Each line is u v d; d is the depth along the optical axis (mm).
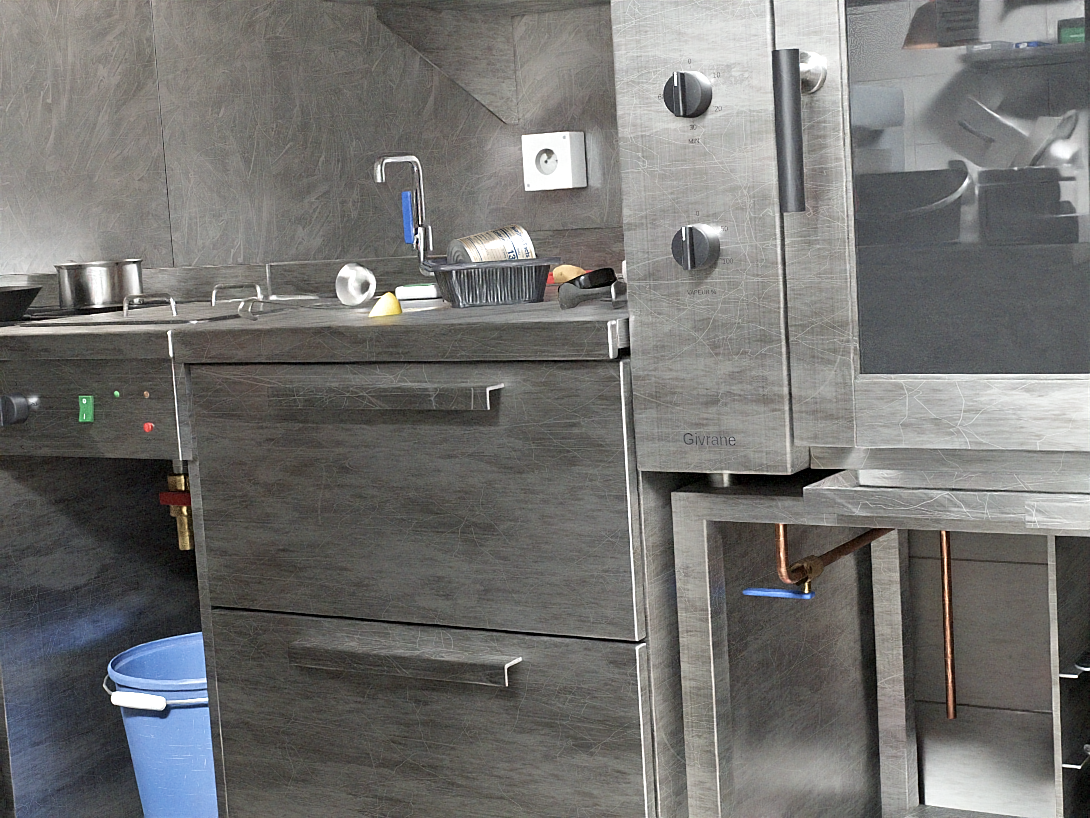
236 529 2166
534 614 1960
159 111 3090
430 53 2528
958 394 1690
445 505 2003
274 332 2067
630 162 1836
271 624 2157
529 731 1984
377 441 2040
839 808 2368
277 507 2129
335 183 2916
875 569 2423
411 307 2301
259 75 2968
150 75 3089
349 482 2068
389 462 2035
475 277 2210
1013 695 2441
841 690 2372
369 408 1998
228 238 3047
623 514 1886
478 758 2025
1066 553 1773
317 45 2899
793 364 1773
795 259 1757
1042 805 2440
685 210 1811
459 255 2332
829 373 1754
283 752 2174
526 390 1928
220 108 3019
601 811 1949
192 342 2133
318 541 2103
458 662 1979
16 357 2290
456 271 2204
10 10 3240
